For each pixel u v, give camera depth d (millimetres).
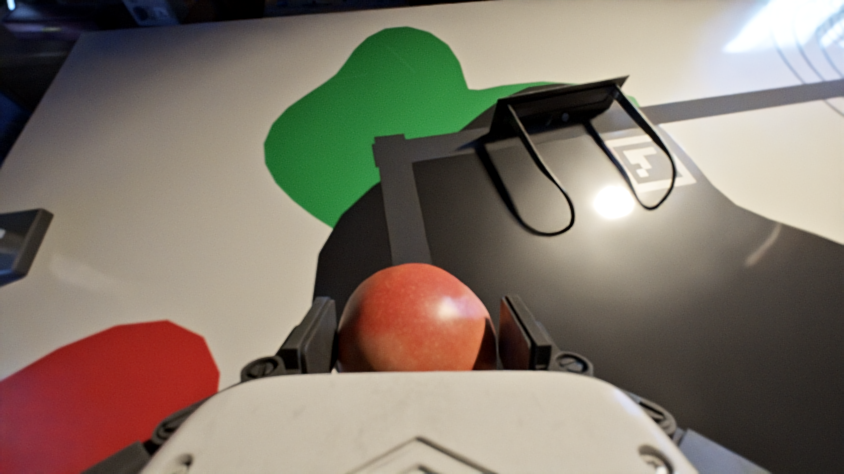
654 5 489
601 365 227
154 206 285
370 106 359
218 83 372
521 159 324
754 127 356
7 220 261
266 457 54
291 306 243
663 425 83
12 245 250
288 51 407
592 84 324
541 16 465
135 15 583
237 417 62
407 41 425
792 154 336
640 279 261
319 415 62
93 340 228
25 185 294
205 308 241
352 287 252
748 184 314
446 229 280
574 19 463
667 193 290
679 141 342
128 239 268
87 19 551
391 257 266
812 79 403
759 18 477
